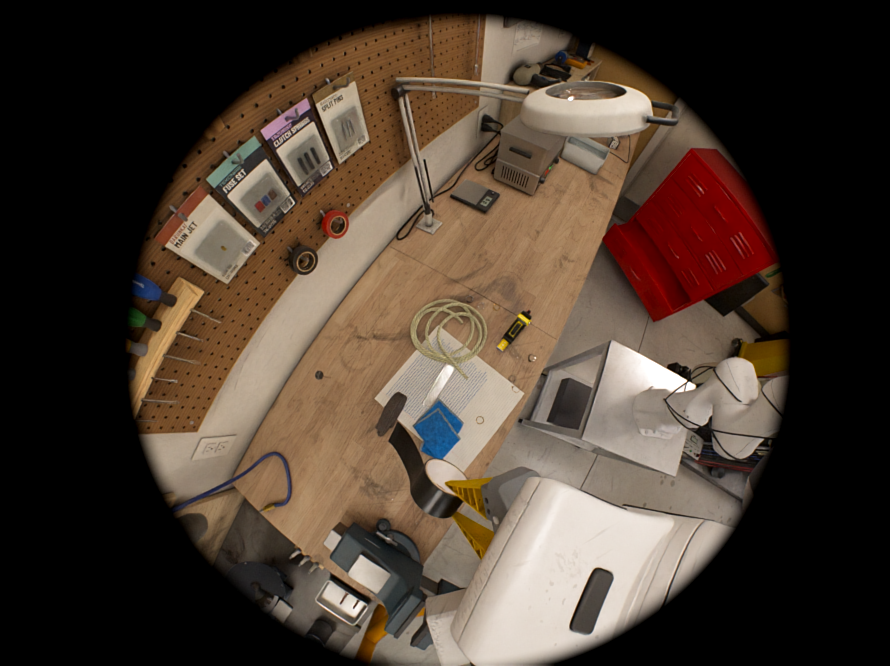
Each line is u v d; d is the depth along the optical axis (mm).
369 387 630
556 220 785
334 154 366
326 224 420
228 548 560
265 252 362
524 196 810
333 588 556
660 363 1584
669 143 1138
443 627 74
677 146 1119
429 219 723
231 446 511
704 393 478
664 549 58
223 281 307
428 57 363
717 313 1716
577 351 1596
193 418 351
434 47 352
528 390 636
